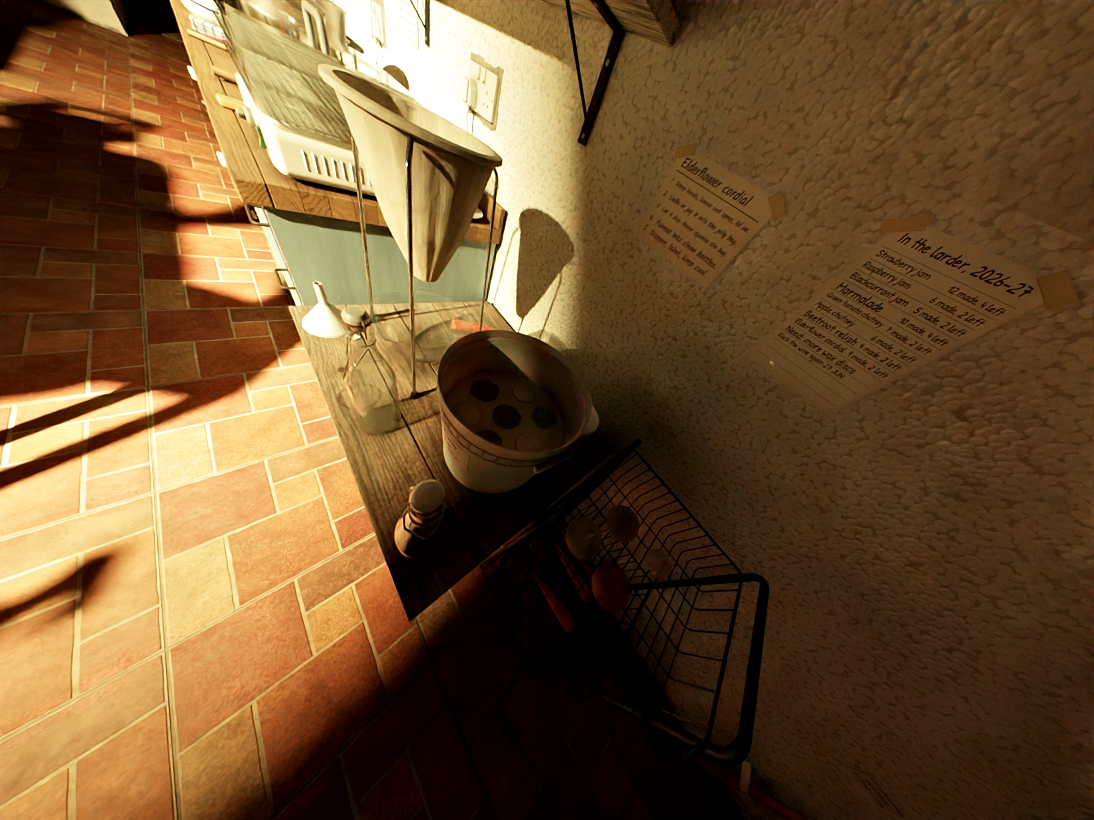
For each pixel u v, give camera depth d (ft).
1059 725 0.979
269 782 1.720
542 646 2.780
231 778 1.676
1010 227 0.779
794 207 1.089
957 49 0.759
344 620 2.318
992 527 0.962
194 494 2.428
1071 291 0.736
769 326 1.265
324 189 1.592
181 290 3.620
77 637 1.762
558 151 1.818
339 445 3.209
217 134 1.486
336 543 2.624
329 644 2.199
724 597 1.918
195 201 4.794
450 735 2.153
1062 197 0.715
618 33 1.332
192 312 3.491
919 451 1.037
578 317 2.140
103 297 3.156
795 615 1.582
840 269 1.048
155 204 4.371
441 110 2.649
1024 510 0.902
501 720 2.322
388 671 2.235
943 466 1.004
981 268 0.825
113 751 1.579
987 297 0.832
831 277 1.072
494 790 2.067
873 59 0.860
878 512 1.177
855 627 1.373
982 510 0.967
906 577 1.172
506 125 2.088
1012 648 1.009
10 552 1.854
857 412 1.132
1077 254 0.723
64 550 1.952
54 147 4.244
